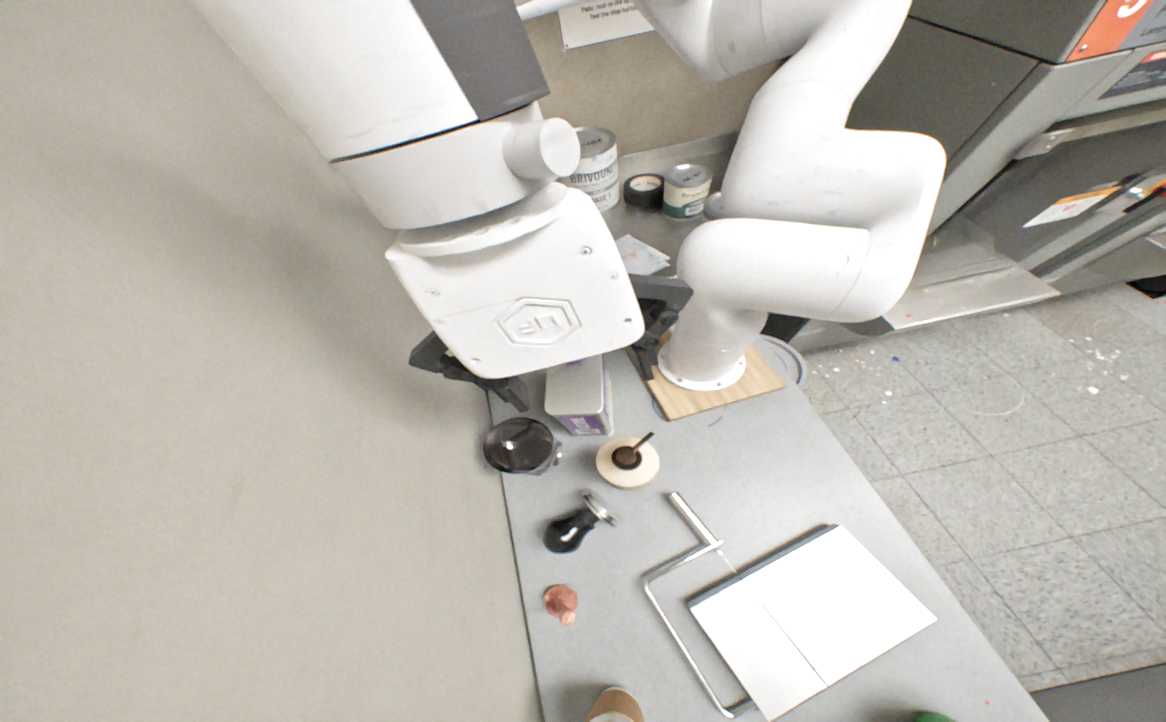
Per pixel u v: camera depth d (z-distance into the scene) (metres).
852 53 0.296
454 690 0.269
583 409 0.383
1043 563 1.045
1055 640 0.956
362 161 0.106
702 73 0.368
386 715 0.207
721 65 0.355
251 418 0.194
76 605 0.115
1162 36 0.456
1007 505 1.132
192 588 0.145
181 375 0.169
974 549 1.081
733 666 0.361
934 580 0.397
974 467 1.200
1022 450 1.210
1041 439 1.222
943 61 0.574
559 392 0.397
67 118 0.163
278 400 0.214
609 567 0.440
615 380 0.581
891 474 1.218
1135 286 1.486
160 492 0.146
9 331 0.123
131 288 0.162
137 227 0.174
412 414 0.355
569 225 0.141
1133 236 1.034
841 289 0.269
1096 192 0.750
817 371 1.453
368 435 0.281
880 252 0.258
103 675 0.115
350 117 0.096
